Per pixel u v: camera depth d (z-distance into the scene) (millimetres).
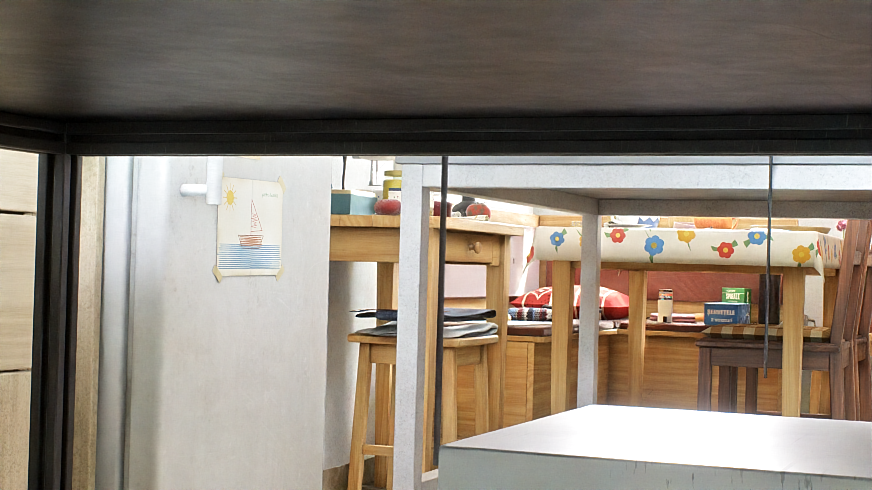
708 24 896
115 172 2131
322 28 954
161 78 1241
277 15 909
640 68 1097
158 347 2101
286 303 2455
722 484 822
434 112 1449
